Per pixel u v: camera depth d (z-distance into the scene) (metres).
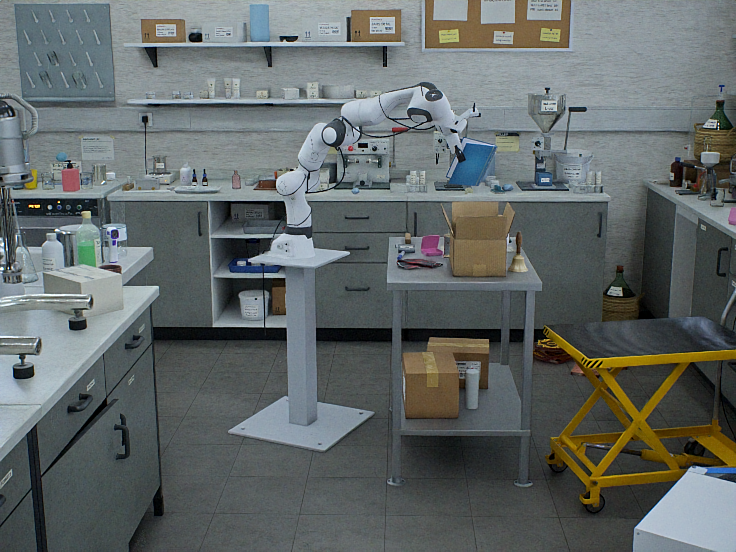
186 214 5.702
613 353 3.637
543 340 5.565
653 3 6.051
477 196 5.614
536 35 6.106
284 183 4.268
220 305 6.074
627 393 5.040
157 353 5.710
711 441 4.164
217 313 5.975
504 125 6.210
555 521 3.701
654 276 6.080
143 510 3.477
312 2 6.113
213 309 5.854
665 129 6.184
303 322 4.472
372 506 3.825
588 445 3.908
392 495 3.917
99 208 5.804
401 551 3.487
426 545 3.528
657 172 6.294
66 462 2.639
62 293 3.208
